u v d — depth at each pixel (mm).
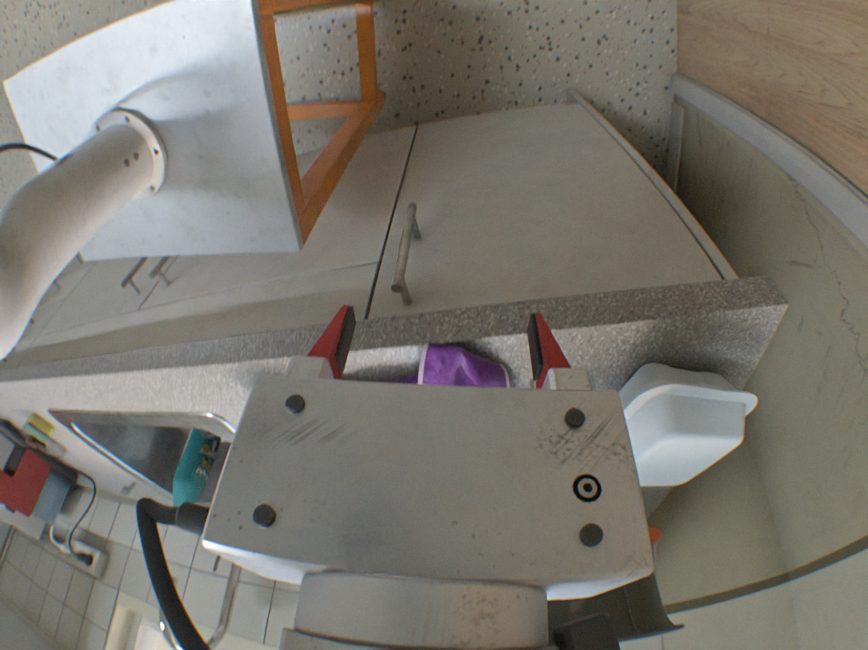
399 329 352
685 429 280
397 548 86
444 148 738
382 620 67
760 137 546
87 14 687
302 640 68
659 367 321
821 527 442
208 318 515
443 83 939
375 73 825
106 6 686
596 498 93
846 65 283
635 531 86
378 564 84
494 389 118
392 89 958
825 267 454
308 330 380
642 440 304
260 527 88
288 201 434
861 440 373
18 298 218
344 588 75
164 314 561
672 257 393
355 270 504
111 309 642
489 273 440
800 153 448
